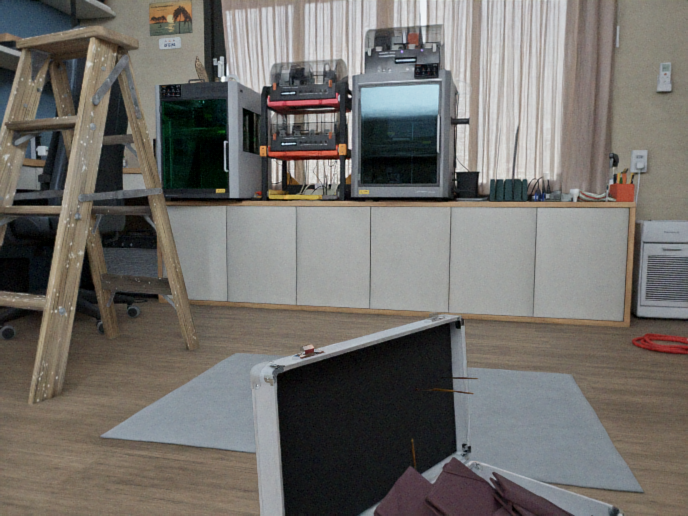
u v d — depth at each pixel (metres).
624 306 2.642
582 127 3.063
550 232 2.692
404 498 0.799
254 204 3.050
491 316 2.792
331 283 2.986
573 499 0.891
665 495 1.085
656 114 3.034
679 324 2.715
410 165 3.263
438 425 0.977
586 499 0.878
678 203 3.047
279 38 3.418
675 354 2.148
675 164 3.033
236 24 3.470
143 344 2.258
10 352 2.122
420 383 0.937
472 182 3.073
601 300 2.663
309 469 0.734
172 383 1.759
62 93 2.035
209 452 1.264
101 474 1.157
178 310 2.122
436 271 2.843
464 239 2.795
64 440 1.324
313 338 2.379
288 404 0.708
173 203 3.170
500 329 2.579
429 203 2.817
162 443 1.311
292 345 2.255
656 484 1.128
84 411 1.513
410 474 0.832
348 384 0.797
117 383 1.756
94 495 1.072
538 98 3.110
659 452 1.277
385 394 0.863
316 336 2.416
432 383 0.965
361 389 0.819
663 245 2.776
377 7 3.247
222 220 3.109
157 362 1.996
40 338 1.600
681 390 1.719
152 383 1.758
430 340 0.964
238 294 3.126
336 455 0.775
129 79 1.897
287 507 0.703
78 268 1.703
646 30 3.010
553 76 3.060
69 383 1.753
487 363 2.008
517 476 0.951
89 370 1.894
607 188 2.620
